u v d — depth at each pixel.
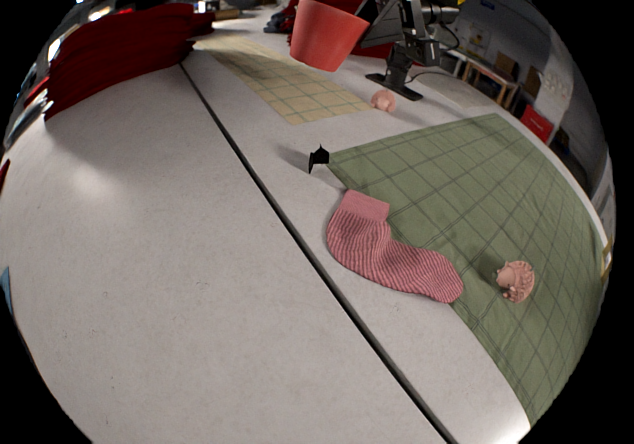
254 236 0.317
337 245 0.313
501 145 0.586
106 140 0.432
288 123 0.495
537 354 0.212
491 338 0.240
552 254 0.337
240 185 0.371
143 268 0.269
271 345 0.234
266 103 0.548
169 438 0.149
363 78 0.732
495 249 0.335
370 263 0.296
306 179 0.392
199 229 0.315
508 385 0.192
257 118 0.500
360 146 0.464
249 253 0.300
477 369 0.216
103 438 0.107
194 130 0.460
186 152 0.414
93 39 0.476
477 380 0.206
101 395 0.154
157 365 0.200
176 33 0.705
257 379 0.210
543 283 0.293
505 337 0.239
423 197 0.392
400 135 0.512
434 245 0.331
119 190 0.344
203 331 0.234
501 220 0.379
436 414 0.186
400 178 0.416
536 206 0.426
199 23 1.050
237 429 0.173
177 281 0.265
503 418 0.159
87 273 0.247
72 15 5.110
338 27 0.271
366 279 0.292
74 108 0.563
